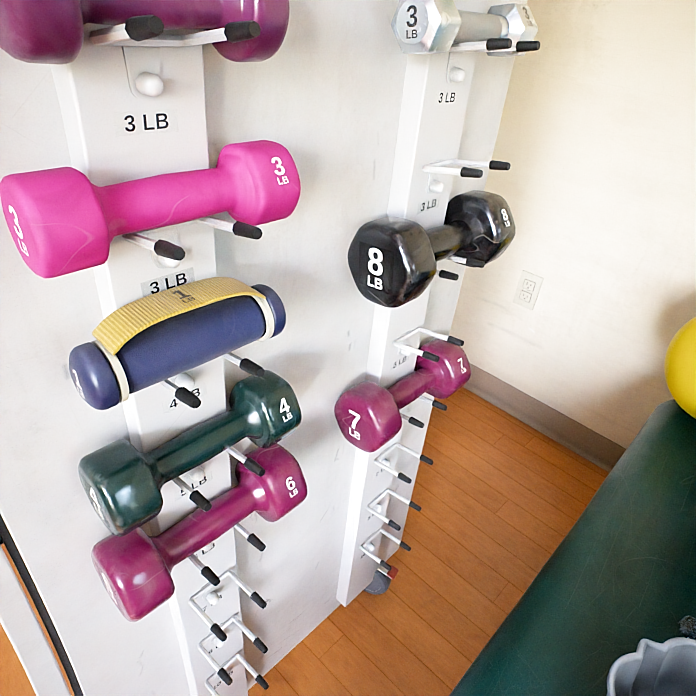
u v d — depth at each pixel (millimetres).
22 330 324
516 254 1551
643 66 1154
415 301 634
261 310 389
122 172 301
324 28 387
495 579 1248
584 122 1285
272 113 388
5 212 266
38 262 256
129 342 327
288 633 894
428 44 400
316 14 376
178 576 529
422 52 408
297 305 510
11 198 248
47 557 422
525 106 1373
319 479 715
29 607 435
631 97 1193
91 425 396
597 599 685
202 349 355
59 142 291
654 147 1198
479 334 1755
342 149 459
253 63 358
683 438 980
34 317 326
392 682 1032
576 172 1345
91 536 448
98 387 307
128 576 409
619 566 731
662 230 1252
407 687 1026
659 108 1162
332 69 411
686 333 976
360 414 611
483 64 556
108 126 283
